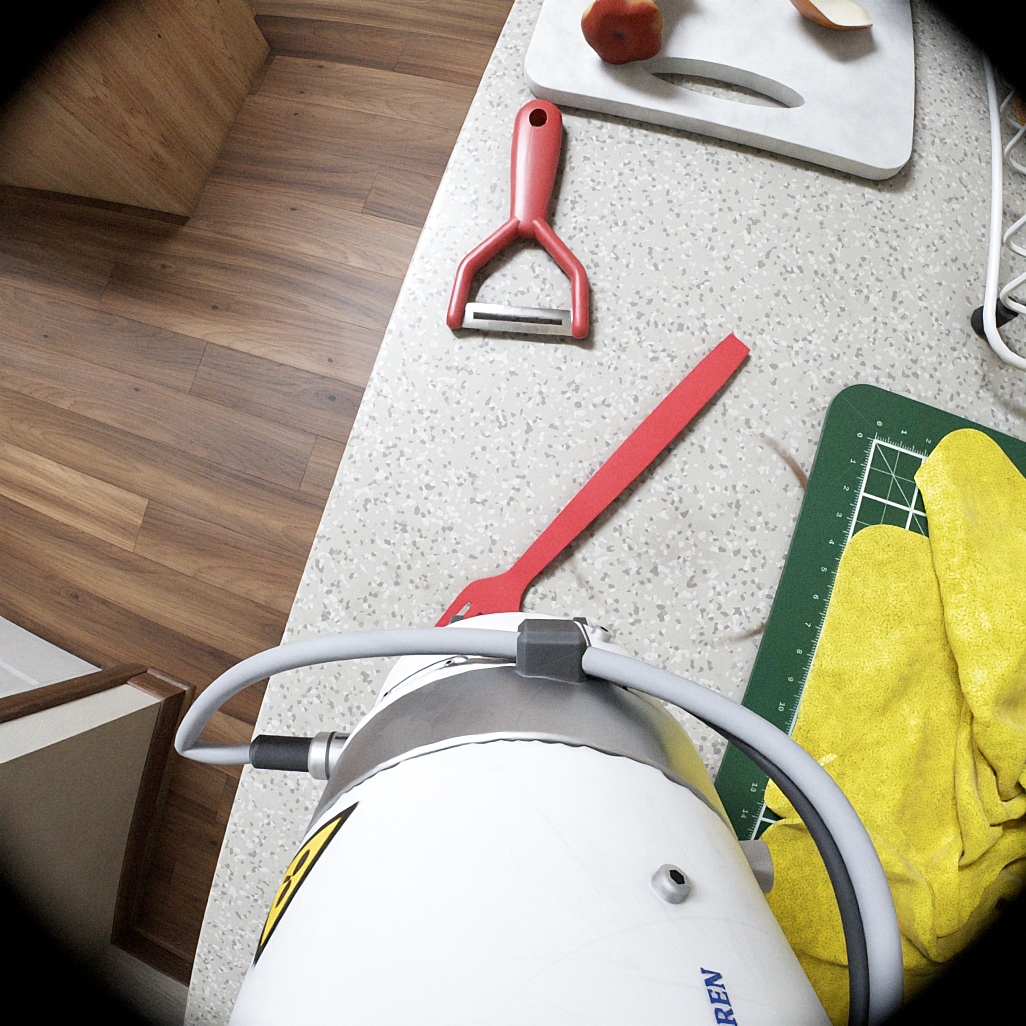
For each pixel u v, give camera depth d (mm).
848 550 239
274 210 1269
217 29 1120
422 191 1246
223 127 1272
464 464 260
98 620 1222
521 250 266
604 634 142
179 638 1204
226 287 1262
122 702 1042
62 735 854
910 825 226
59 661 1148
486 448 260
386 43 1288
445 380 264
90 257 1300
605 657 94
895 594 235
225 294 1261
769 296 256
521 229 258
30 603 1239
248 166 1285
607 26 235
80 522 1244
